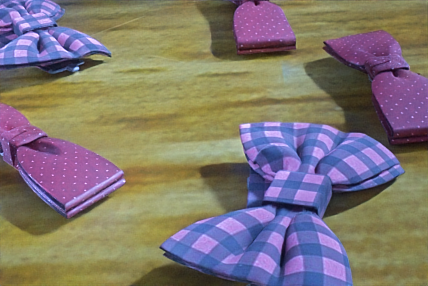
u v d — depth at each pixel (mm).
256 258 356
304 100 513
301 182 400
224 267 356
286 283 346
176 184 447
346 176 408
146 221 421
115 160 476
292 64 559
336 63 553
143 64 584
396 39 575
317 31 601
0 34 642
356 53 522
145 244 404
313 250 356
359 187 409
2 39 633
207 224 379
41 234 421
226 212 420
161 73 569
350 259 378
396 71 497
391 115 459
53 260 401
